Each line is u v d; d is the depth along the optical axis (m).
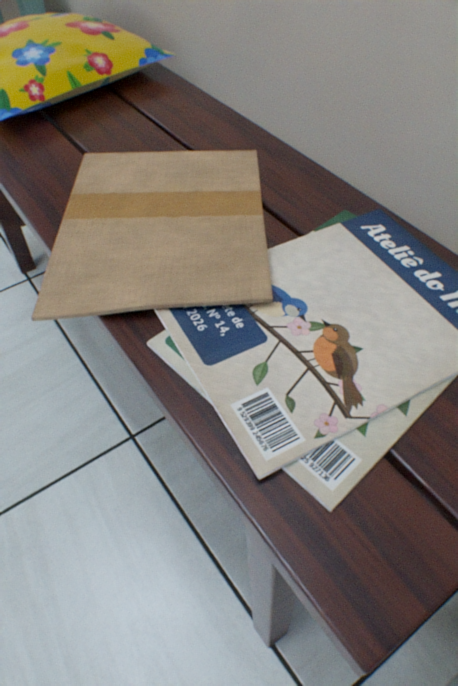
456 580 0.301
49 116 0.694
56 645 0.666
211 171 0.586
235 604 0.699
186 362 0.404
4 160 0.616
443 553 0.311
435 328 0.419
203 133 0.652
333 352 0.403
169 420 0.393
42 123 0.677
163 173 0.584
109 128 0.664
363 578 0.303
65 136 0.672
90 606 0.698
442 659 0.651
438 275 0.461
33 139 0.649
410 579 0.302
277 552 0.314
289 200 0.554
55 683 0.637
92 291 0.455
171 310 0.435
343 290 0.449
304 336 0.414
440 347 0.406
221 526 0.770
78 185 0.570
